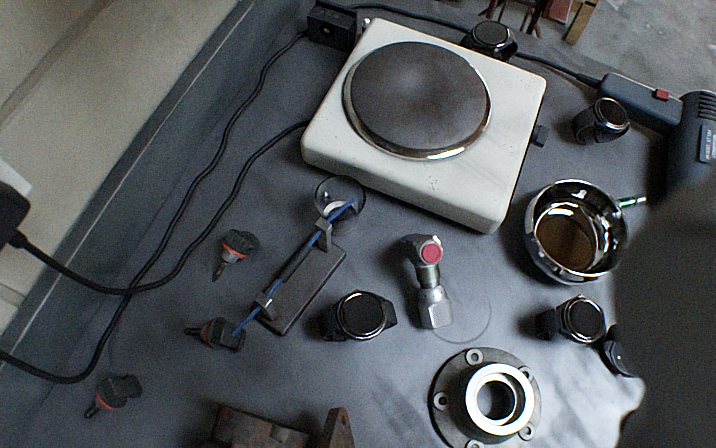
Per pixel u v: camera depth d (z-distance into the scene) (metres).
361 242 0.551
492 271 0.545
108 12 0.388
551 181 0.596
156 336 0.496
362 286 0.531
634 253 0.097
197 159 0.582
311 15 0.625
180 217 0.549
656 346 0.101
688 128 0.572
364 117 0.529
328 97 0.557
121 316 0.502
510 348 0.512
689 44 1.971
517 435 0.465
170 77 0.509
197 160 0.581
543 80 0.586
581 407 0.489
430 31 0.683
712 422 0.096
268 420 0.451
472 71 0.564
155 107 0.505
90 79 0.400
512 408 0.458
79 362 0.480
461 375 0.483
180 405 0.471
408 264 0.543
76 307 0.464
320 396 0.483
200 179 0.567
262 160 0.585
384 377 0.494
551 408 0.488
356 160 0.527
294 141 0.598
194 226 0.547
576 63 0.677
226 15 0.563
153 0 0.434
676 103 0.601
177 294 0.516
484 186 0.520
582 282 0.503
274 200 0.565
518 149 0.542
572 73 0.650
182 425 0.463
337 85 0.563
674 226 0.086
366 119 0.528
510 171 0.530
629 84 0.618
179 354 0.491
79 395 0.467
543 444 0.473
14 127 0.343
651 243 0.091
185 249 0.536
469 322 0.521
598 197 0.547
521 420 0.435
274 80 0.634
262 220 0.555
